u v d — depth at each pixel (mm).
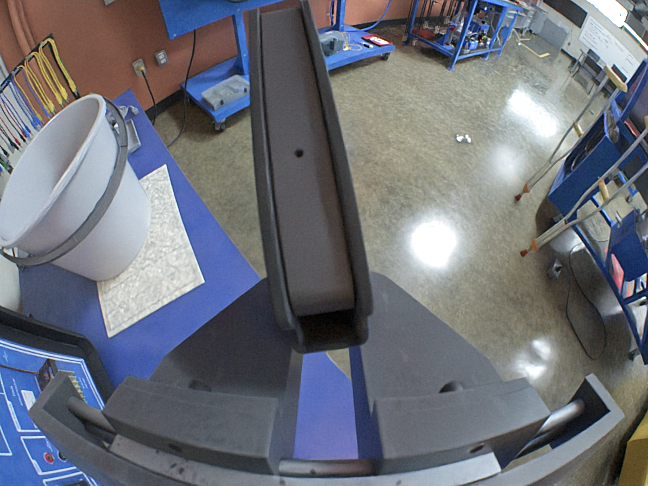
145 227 419
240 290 411
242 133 1535
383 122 1617
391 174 1447
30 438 89
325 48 1566
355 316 60
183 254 424
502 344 1107
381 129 1588
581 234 1198
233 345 67
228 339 69
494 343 1110
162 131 1557
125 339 365
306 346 54
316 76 50
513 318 1158
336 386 363
